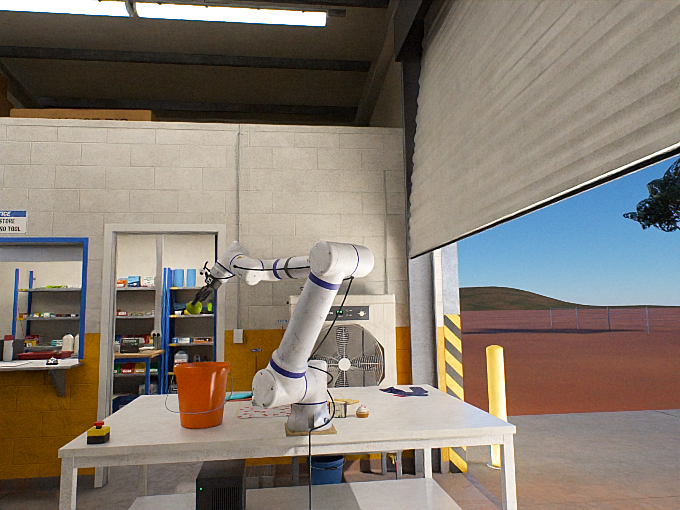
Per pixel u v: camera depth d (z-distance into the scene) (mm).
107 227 4297
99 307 4220
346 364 3844
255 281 2354
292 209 4503
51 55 6404
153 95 7603
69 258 4445
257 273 2344
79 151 4350
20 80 7121
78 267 7665
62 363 4068
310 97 7785
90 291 4226
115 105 7667
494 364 4455
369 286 4501
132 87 7372
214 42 6403
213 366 2343
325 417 2226
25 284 7551
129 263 7757
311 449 2156
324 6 5815
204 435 2196
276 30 6207
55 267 7628
